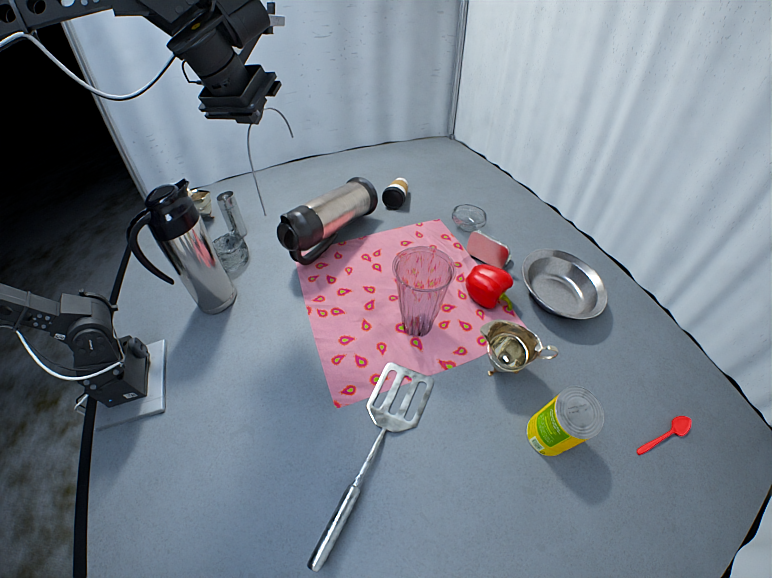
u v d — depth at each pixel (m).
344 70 0.869
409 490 0.369
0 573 0.566
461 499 0.359
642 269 0.621
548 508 0.341
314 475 0.379
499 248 0.619
